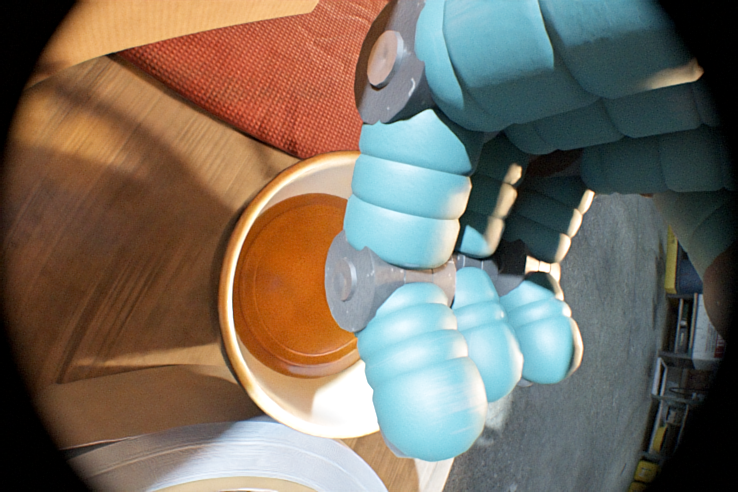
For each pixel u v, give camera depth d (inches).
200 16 3.61
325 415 2.87
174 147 3.92
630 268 119.77
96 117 3.44
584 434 93.00
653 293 138.51
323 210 3.80
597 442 99.15
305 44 4.91
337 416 2.91
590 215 99.58
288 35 4.76
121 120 3.59
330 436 2.57
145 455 2.12
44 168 3.12
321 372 3.65
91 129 3.41
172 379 3.27
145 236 3.70
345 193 3.82
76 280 3.27
